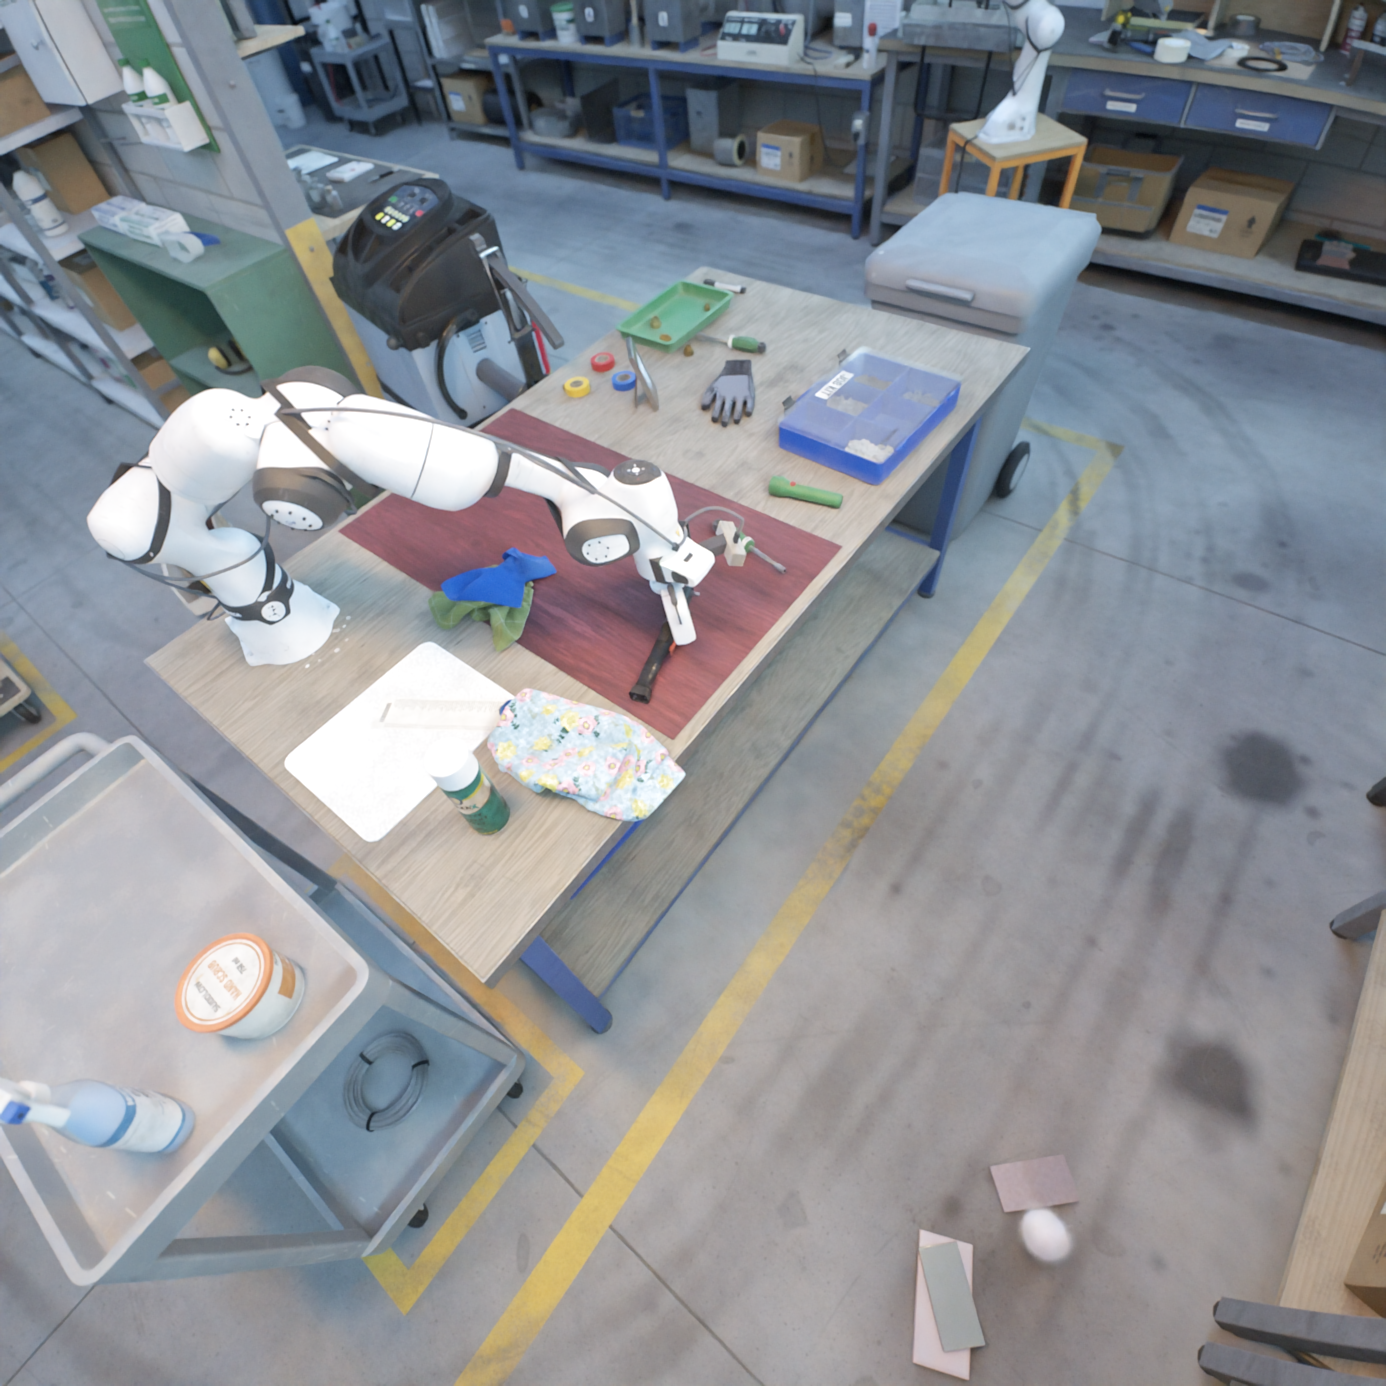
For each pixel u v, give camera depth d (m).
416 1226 1.401
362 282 2.032
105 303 2.833
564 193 4.642
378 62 5.960
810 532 1.373
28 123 2.326
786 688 1.891
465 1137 1.388
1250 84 2.476
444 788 0.935
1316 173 3.036
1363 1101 1.271
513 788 1.101
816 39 3.685
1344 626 2.081
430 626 1.326
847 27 3.440
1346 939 1.594
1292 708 1.942
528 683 1.222
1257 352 2.899
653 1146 1.494
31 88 2.281
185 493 0.965
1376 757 1.836
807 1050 1.570
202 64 1.826
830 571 1.307
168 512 1.021
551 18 4.176
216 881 1.078
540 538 1.438
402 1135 1.427
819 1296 1.331
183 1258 0.874
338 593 1.404
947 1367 1.246
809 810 1.904
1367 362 2.797
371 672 1.273
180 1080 0.916
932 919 1.707
